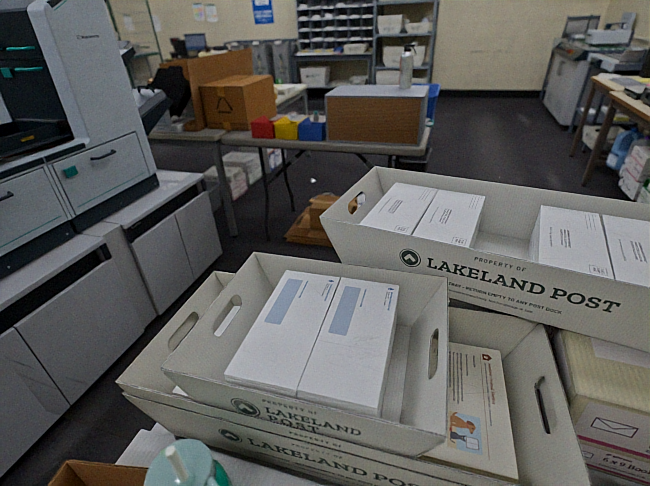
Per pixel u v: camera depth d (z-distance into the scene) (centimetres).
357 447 46.0
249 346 53.1
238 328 63.2
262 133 206.7
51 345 133.1
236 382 49.7
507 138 422.4
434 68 613.7
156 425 65.2
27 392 127.1
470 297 63.4
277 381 47.8
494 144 406.4
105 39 149.1
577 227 65.5
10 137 132.2
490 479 41.6
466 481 43.4
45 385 132.9
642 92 241.6
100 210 158.9
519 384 59.9
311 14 610.3
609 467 54.0
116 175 162.7
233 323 62.4
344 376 48.0
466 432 51.7
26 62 139.7
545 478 46.7
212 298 76.2
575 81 404.9
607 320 53.6
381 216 72.4
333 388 46.5
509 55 571.7
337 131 192.5
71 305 138.6
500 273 57.5
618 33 387.5
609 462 53.5
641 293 48.8
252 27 671.0
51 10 128.2
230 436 55.6
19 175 125.5
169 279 189.1
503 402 55.3
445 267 62.1
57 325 134.3
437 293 63.1
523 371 60.4
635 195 231.8
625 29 405.0
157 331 184.6
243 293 66.3
